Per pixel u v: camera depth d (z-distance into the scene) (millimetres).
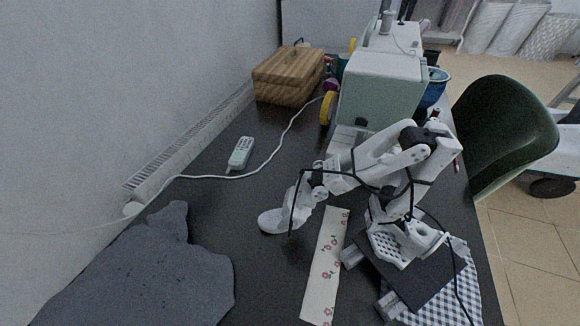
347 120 425
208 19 846
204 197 535
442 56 3040
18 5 407
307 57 857
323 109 657
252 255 429
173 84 772
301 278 397
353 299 371
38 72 454
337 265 409
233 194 539
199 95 905
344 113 417
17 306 521
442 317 348
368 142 284
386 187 332
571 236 1156
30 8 422
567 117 1213
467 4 3003
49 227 540
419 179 259
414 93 343
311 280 390
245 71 1182
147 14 628
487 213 1269
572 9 2688
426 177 255
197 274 362
